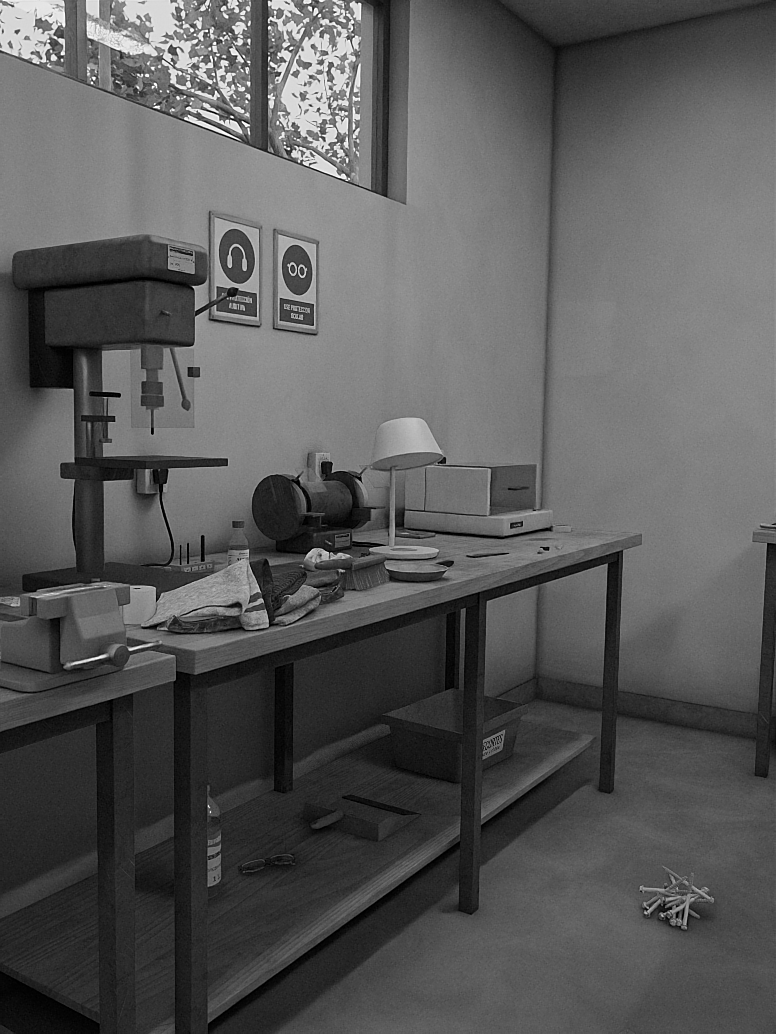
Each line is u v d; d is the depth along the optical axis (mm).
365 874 2298
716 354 3905
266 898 2175
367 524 3204
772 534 3360
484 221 3749
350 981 2167
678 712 4086
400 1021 2025
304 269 2830
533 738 3321
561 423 4296
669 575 4074
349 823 2528
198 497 2532
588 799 3251
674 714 4096
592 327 4186
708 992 2147
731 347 3871
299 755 2973
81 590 1287
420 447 2488
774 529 3436
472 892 2464
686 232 3938
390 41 3267
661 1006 2092
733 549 3922
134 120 2272
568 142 4188
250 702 2762
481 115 3674
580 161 4164
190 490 2506
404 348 3325
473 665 2414
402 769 3002
